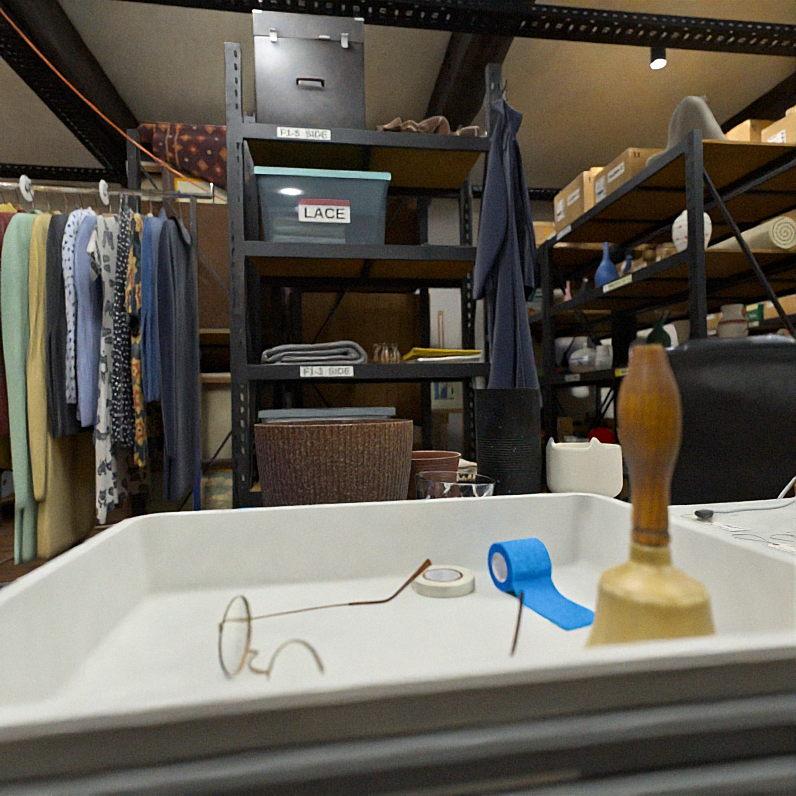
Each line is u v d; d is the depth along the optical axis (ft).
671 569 0.744
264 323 8.631
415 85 11.431
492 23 8.062
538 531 1.401
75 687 0.837
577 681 0.538
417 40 10.039
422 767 0.513
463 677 0.498
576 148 14.438
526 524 1.400
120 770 0.474
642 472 0.751
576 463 2.475
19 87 11.324
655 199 10.005
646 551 0.749
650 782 0.534
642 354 0.757
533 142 14.042
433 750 0.492
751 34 8.496
